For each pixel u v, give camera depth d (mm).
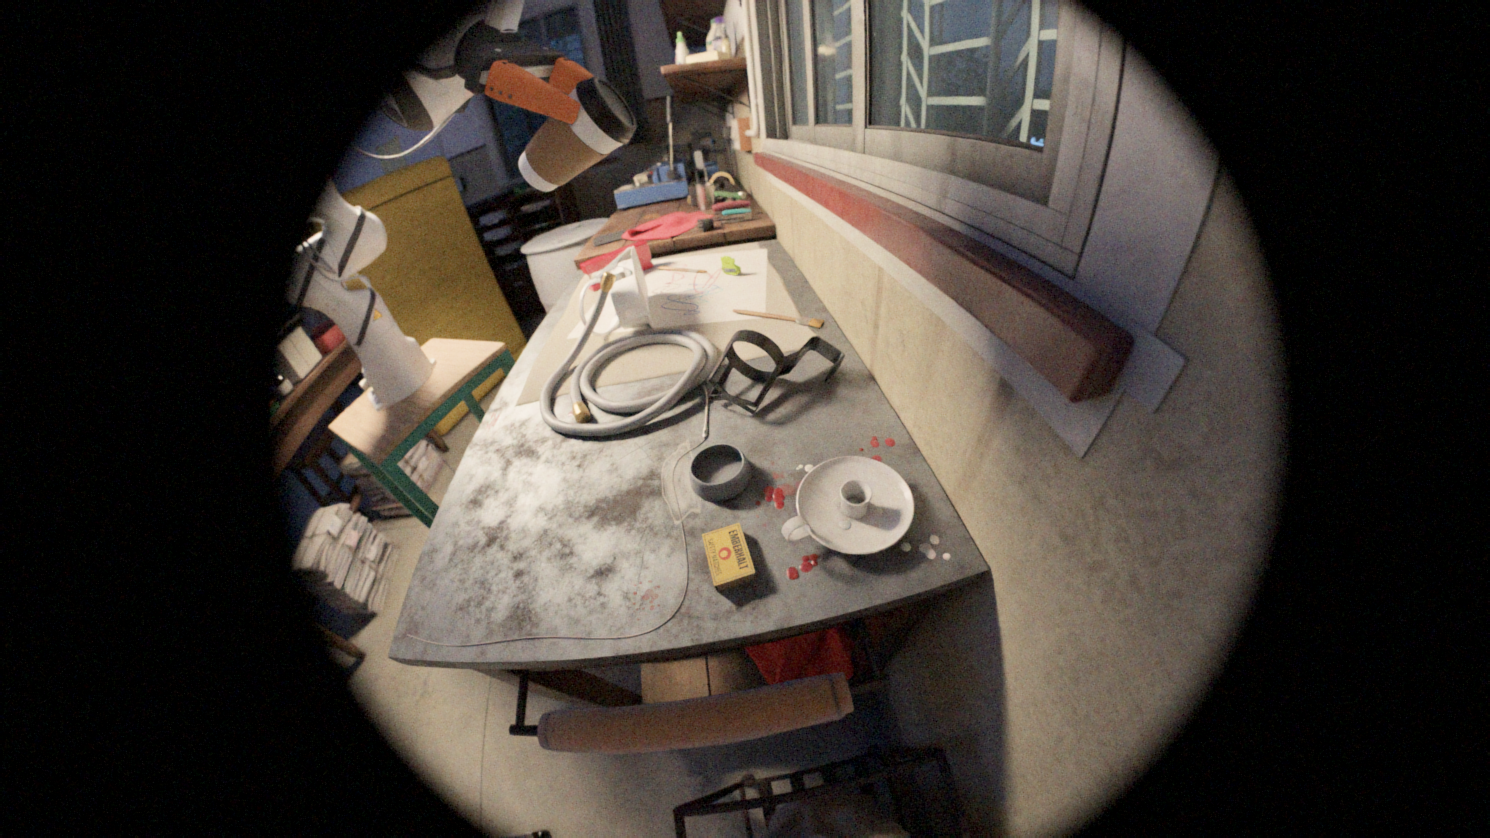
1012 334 190
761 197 1178
